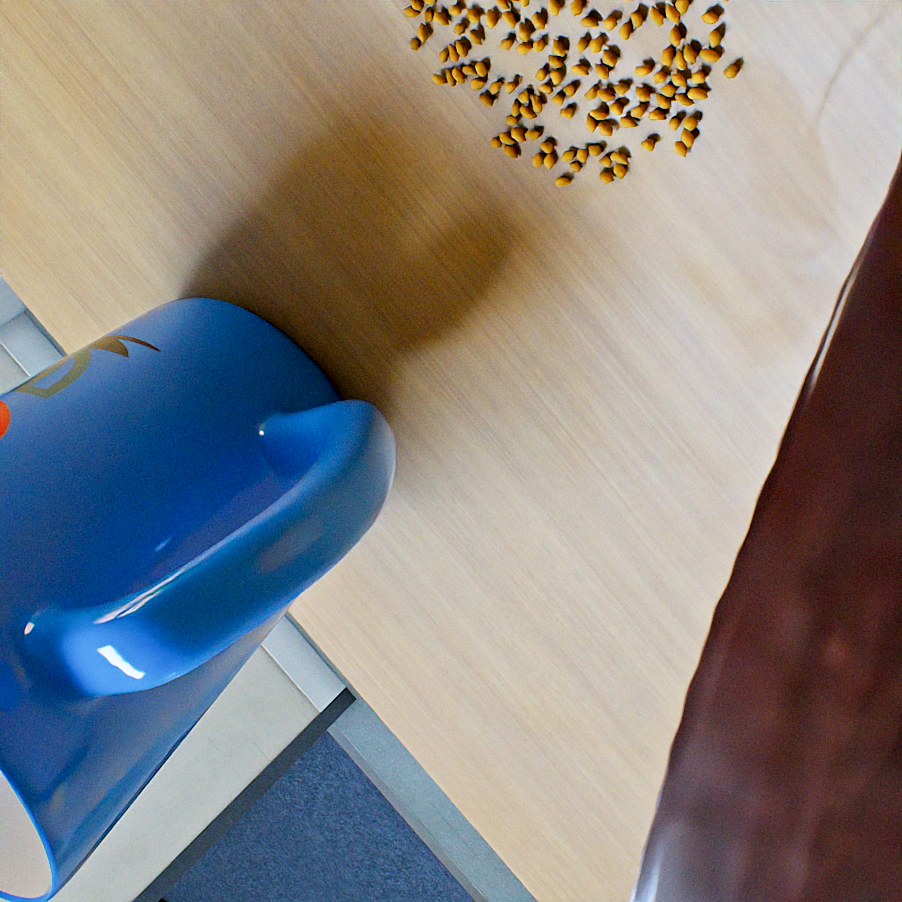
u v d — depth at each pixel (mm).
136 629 237
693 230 228
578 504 293
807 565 83
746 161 213
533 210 249
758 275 225
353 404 282
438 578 350
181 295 347
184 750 2954
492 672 361
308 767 3612
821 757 83
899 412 82
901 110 191
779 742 84
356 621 394
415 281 283
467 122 246
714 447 256
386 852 3622
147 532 280
